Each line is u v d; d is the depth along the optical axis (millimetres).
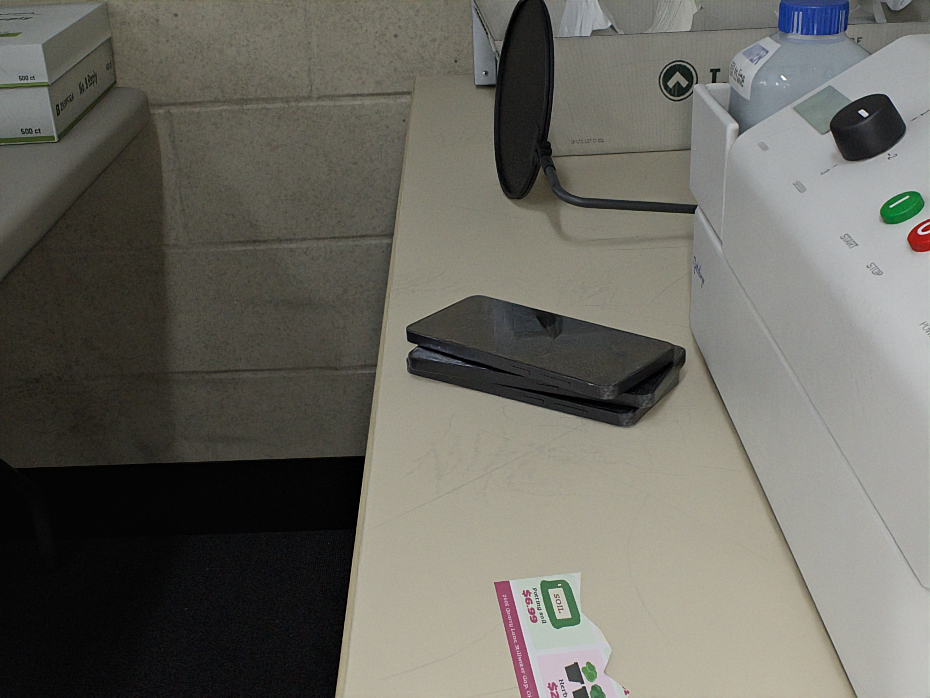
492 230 1014
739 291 636
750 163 613
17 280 1745
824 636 514
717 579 555
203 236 1720
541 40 1006
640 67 1169
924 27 1166
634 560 571
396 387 749
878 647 433
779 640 513
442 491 635
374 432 698
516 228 1017
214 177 1684
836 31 668
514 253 961
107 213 1704
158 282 1748
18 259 1106
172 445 1860
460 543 590
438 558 579
